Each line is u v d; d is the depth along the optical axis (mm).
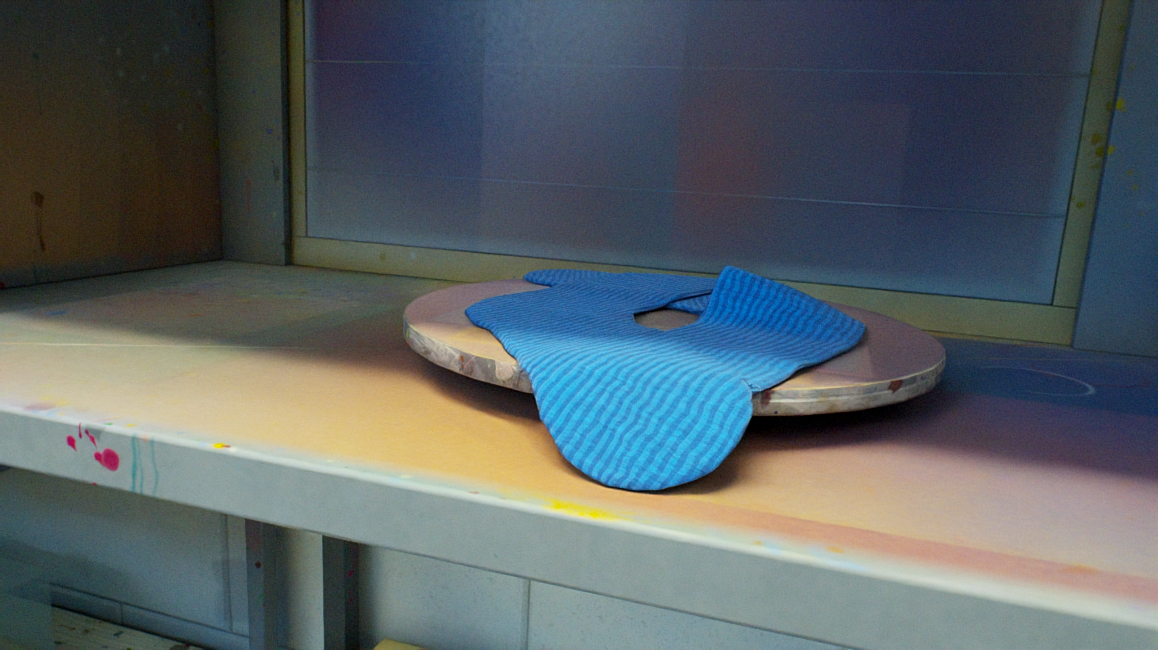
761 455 344
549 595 1061
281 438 333
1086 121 593
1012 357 567
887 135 638
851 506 295
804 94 649
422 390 411
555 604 1060
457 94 741
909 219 644
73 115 655
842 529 276
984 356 565
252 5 773
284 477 313
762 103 660
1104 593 241
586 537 277
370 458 317
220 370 427
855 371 376
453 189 761
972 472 337
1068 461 357
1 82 596
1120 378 520
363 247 800
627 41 685
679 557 268
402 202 780
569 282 559
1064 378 512
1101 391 484
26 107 617
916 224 643
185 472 328
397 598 1138
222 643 1257
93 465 344
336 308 613
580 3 692
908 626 249
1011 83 605
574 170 721
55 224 651
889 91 630
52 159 642
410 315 450
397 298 668
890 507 296
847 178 653
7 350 444
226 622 1249
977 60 608
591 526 276
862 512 291
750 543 263
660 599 273
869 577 250
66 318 531
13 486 1342
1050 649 237
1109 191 584
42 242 642
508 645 1094
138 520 1266
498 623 1093
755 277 458
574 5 693
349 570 1096
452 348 383
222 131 809
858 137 645
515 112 729
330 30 771
